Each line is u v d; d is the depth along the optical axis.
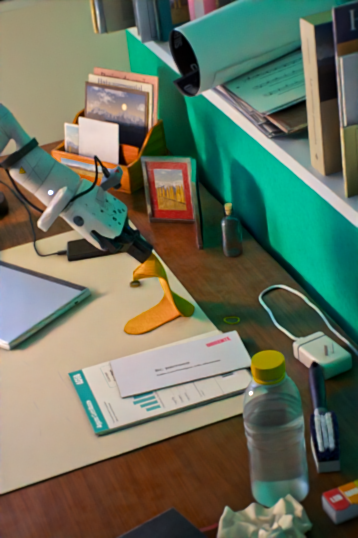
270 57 1.956
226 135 2.769
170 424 2.125
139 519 1.928
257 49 1.931
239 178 2.755
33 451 2.110
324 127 1.684
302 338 2.273
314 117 1.694
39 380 2.296
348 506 1.850
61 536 1.917
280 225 2.579
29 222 2.882
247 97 1.893
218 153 2.854
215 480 1.985
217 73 1.904
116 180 2.263
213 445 2.064
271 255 2.676
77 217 2.287
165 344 2.346
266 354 1.859
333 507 1.853
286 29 1.946
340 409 2.104
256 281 2.511
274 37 1.939
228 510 1.867
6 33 3.257
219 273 2.559
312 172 1.725
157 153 2.986
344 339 2.279
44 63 3.320
